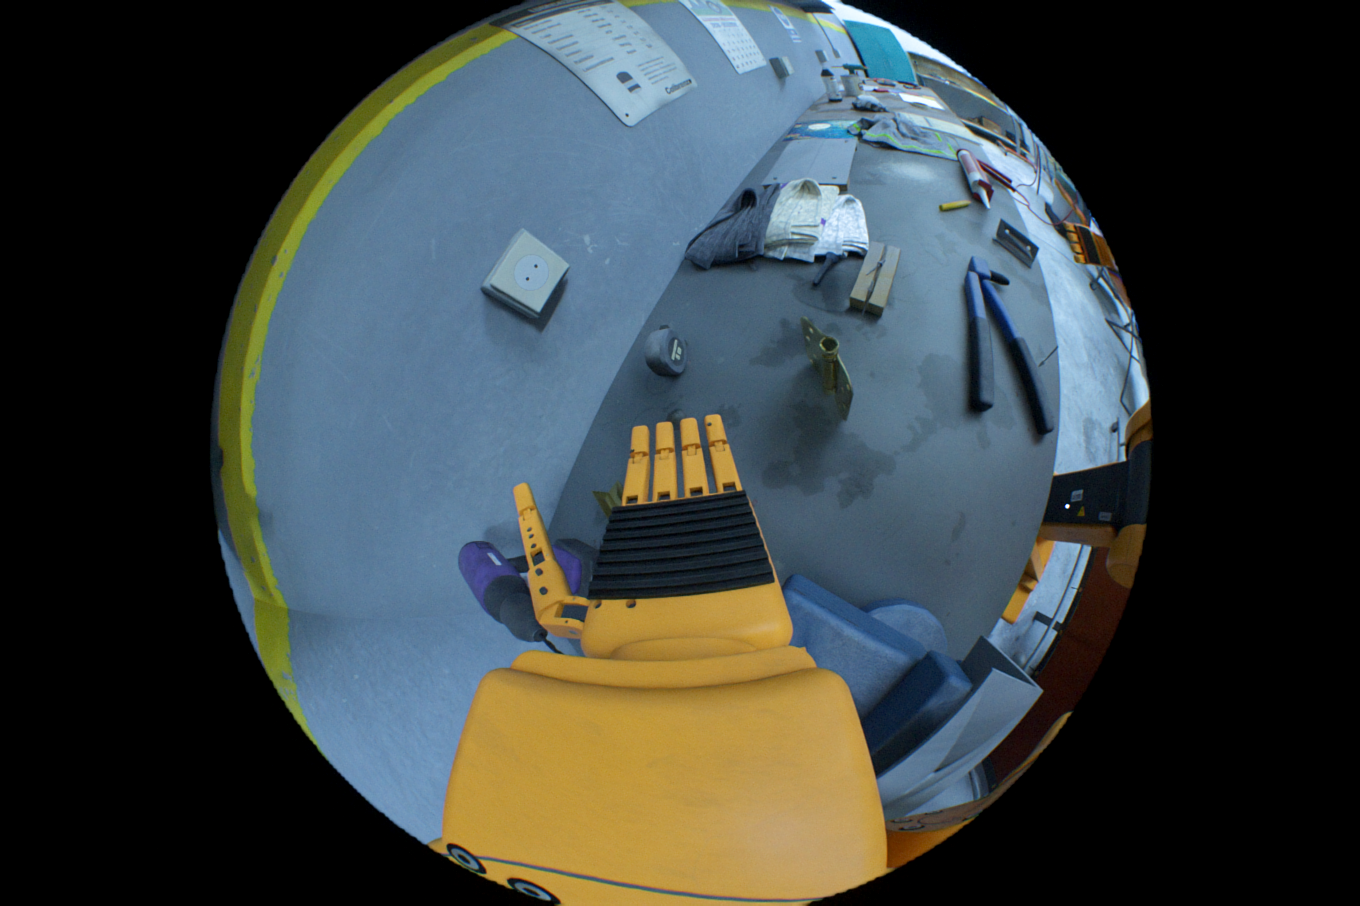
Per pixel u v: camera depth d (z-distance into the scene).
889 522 0.223
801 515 0.277
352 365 0.147
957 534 0.174
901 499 0.220
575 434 0.489
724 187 0.448
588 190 0.275
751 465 0.322
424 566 0.304
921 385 0.225
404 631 0.246
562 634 0.088
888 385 0.249
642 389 0.447
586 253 0.338
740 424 0.341
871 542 0.229
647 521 0.122
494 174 0.168
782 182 0.364
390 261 0.135
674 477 0.167
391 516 0.242
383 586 0.233
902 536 0.211
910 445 0.225
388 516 0.237
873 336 0.265
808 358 0.300
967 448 0.184
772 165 0.424
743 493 0.129
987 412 0.172
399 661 0.188
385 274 0.138
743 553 0.097
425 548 0.302
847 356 0.281
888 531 0.221
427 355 0.231
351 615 0.164
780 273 0.354
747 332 0.364
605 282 0.391
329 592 0.130
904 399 0.236
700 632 0.072
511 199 0.209
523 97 0.100
